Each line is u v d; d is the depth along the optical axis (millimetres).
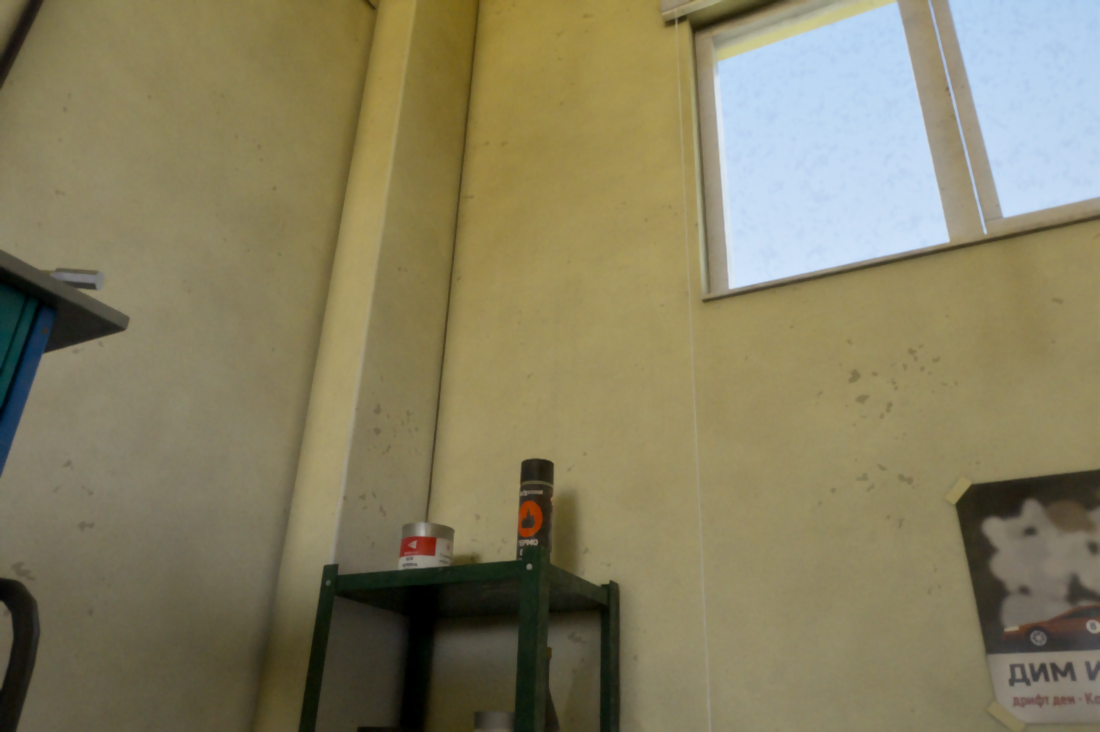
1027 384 1438
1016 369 1456
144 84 1572
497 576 1384
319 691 1450
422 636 1769
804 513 1523
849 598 1428
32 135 1352
